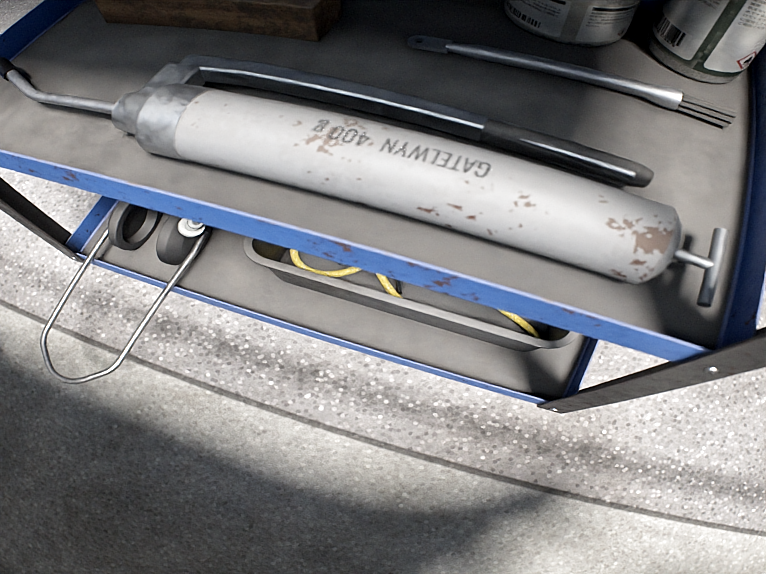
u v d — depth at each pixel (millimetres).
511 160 292
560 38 390
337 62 386
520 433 714
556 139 314
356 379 741
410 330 644
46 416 716
